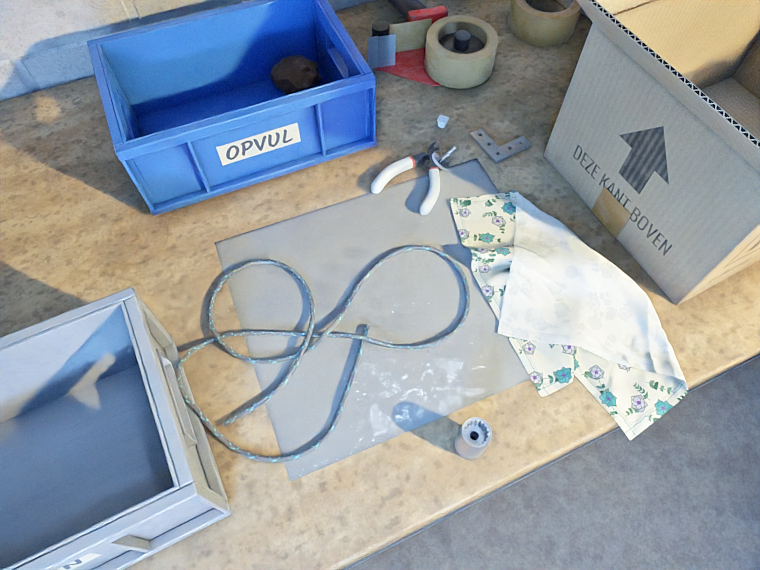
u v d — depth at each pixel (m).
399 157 0.737
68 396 0.560
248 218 0.682
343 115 0.681
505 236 0.673
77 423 0.546
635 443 1.440
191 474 0.415
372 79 0.640
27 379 0.510
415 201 0.700
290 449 0.542
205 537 0.501
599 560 1.300
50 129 0.753
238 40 0.733
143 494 0.514
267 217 0.684
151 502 0.405
